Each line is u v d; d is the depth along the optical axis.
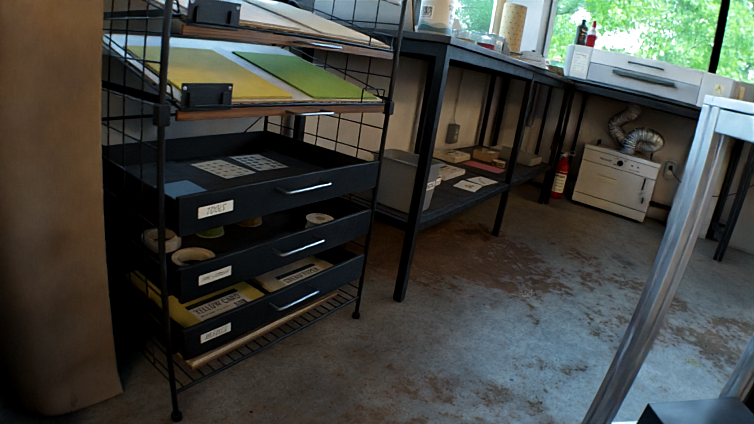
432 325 1.335
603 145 3.062
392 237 1.971
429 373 1.110
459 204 1.635
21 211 0.604
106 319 0.788
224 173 1.066
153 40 0.912
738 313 1.623
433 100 1.237
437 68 1.210
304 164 1.258
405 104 2.208
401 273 1.412
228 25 0.659
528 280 1.729
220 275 0.808
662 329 1.444
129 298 0.913
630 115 2.866
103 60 0.981
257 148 1.359
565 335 1.356
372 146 2.085
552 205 2.906
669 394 1.081
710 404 0.691
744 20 6.063
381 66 1.946
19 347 0.669
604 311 1.542
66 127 0.620
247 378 0.991
